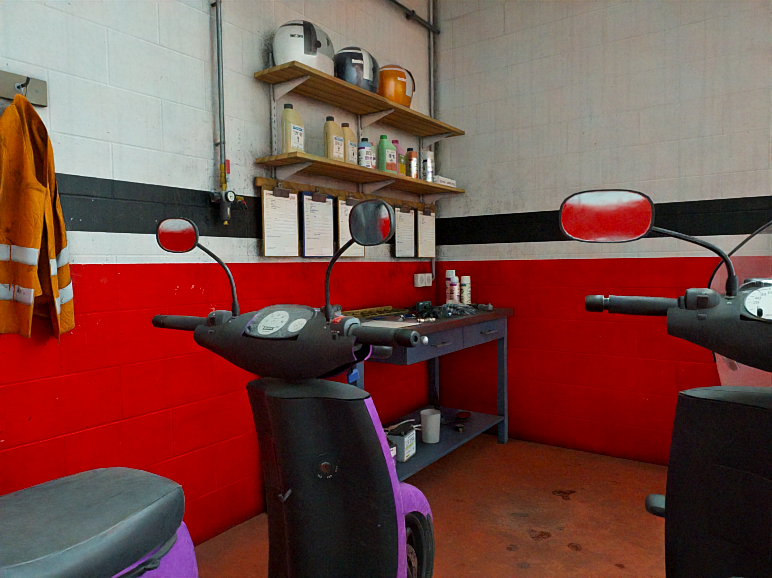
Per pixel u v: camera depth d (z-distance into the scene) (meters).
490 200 3.561
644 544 2.205
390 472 1.195
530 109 3.379
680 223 2.938
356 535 1.216
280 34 2.388
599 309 0.984
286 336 1.107
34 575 0.625
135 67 1.994
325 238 2.799
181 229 1.249
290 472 1.189
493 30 3.492
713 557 1.048
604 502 2.594
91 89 1.866
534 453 3.272
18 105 1.646
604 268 3.174
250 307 2.456
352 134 2.765
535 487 2.778
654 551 2.151
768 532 0.944
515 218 3.469
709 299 0.905
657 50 2.961
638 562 2.074
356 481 1.190
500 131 3.498
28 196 1.612
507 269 3.516
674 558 1.109
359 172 2.731
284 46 2.382
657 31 2.956
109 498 0.794
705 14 2.826
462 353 3.733
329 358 1.048
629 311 0.964
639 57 3.013
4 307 1.632
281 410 1.155
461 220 3.688
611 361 3.177
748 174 2.753
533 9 3.338
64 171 1.799
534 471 2.990
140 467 2.036
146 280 2.043
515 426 3.538
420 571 1.667
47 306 1.760
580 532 2.310
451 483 2.843
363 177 2.890
